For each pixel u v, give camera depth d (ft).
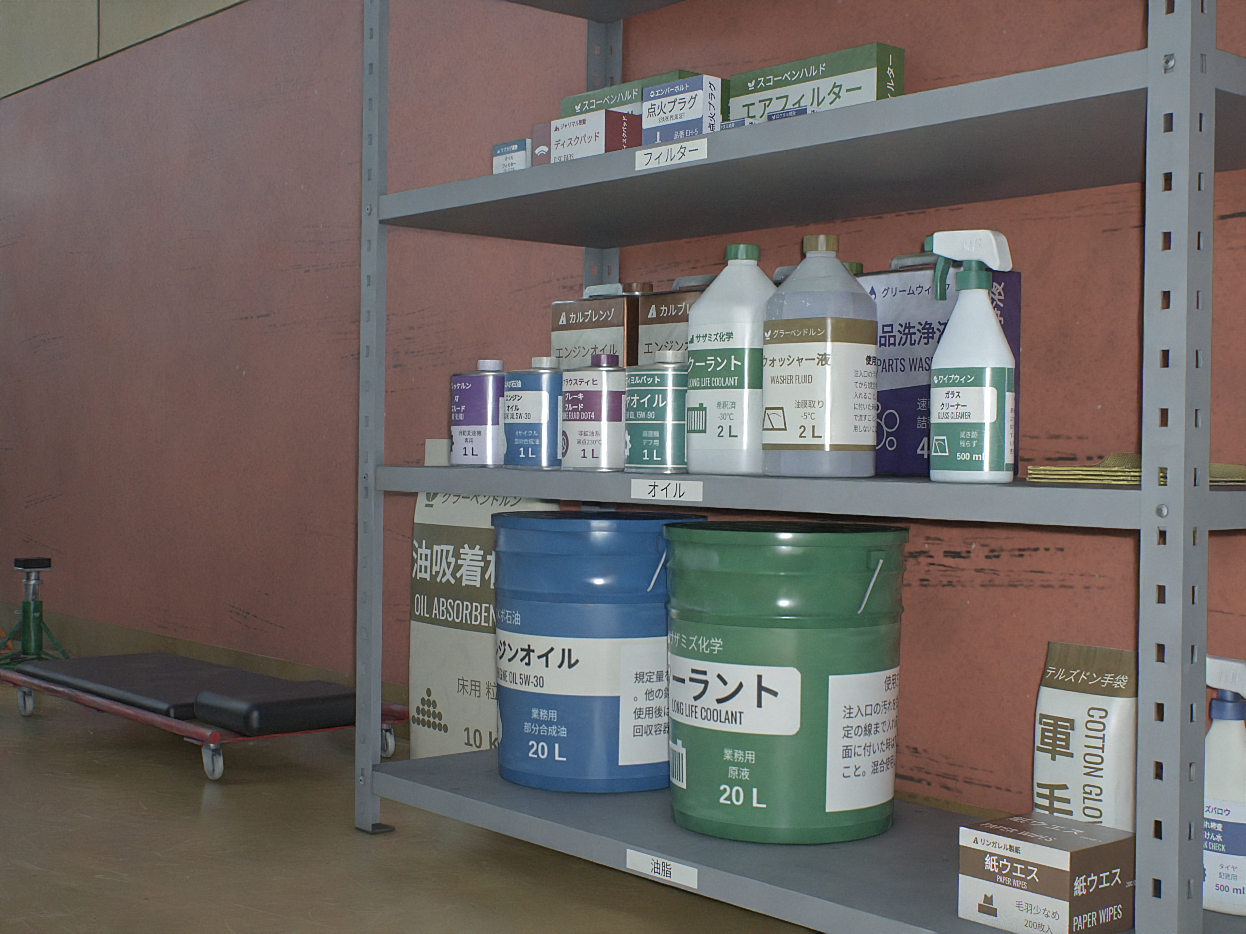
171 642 12.681
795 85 7.404
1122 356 6.484
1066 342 6.677
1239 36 6.122
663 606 7.362
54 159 14.439
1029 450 6.808
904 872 6.003
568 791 7.306
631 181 6.510
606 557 7.247
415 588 9.354
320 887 6.823
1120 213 6.494
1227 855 5.502
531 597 7.361
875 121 5.472
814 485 5.668
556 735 7.314
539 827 6.804
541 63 9.268
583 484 6.601
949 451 5.465
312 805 8.362
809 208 7.180
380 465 7.870
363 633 7.810
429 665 9.207
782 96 7.465
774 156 5.912
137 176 13.182
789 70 7.433
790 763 6.386
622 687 7.289
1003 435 5.393
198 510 12.363
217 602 12.129
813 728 6.387
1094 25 6.587
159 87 12.893
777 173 6.276
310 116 11.164
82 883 6.837
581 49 9.003
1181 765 4.622
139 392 13.134
